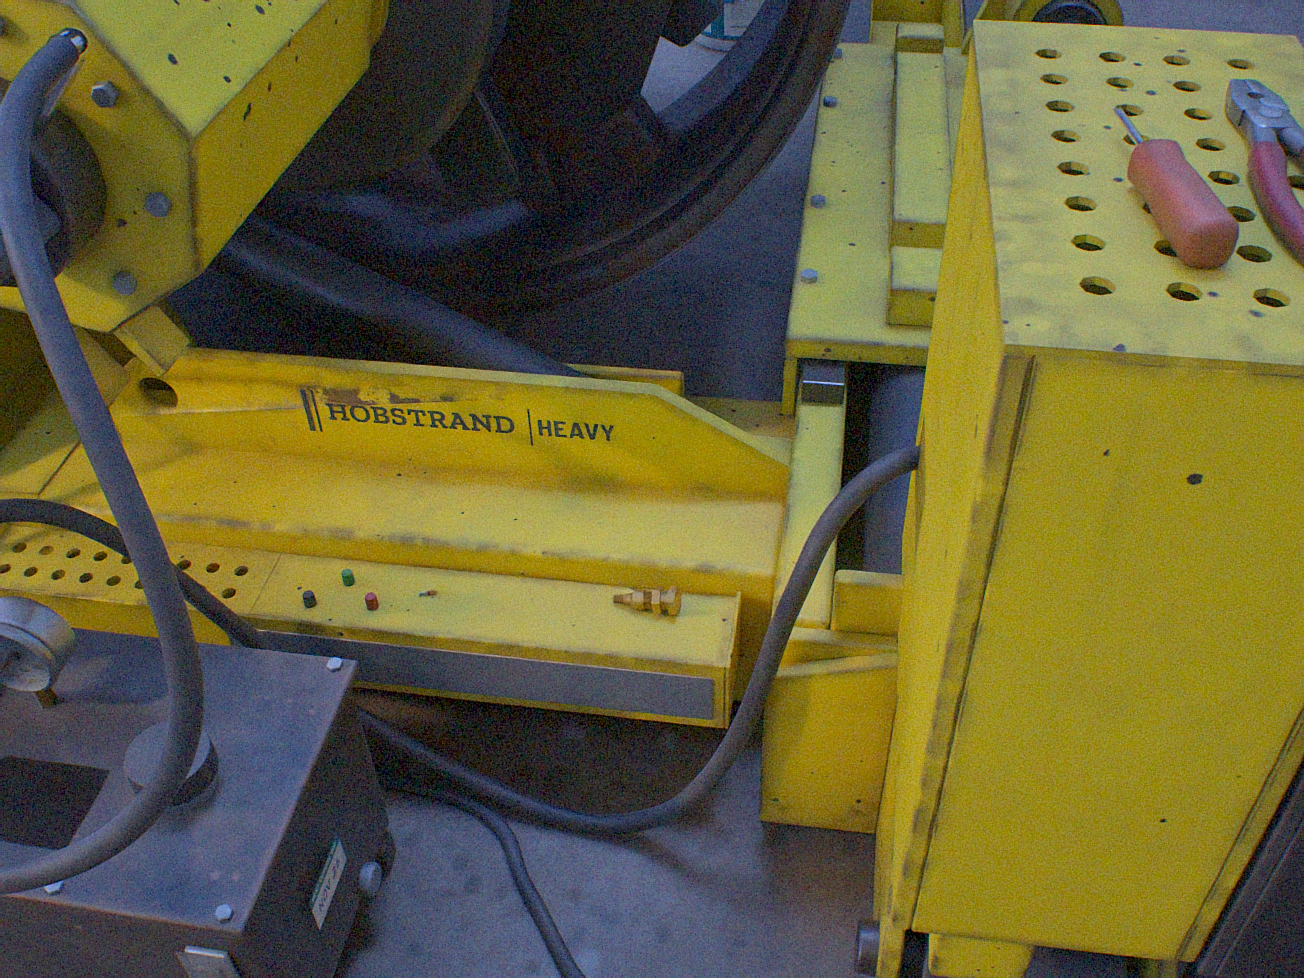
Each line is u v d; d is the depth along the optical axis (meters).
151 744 0.841
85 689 0.929
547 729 1.189
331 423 1.157
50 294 0.581
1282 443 0.477
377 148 1.120
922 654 0.707
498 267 1.528
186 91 0.742
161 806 0.654
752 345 1.655
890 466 0.852
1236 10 2.509
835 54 1.599
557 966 1.008
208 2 0.787
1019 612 0.559
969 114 0.689
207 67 0.765
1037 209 0.544
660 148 1.538
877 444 1.088
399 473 1.169
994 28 0.701
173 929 0.800
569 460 1.140
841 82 1.547
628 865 1.076
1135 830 0.650
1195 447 0.485
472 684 1.072
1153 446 0.488
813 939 1.018
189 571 1.118
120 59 0.705
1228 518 0.505
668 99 2.241
